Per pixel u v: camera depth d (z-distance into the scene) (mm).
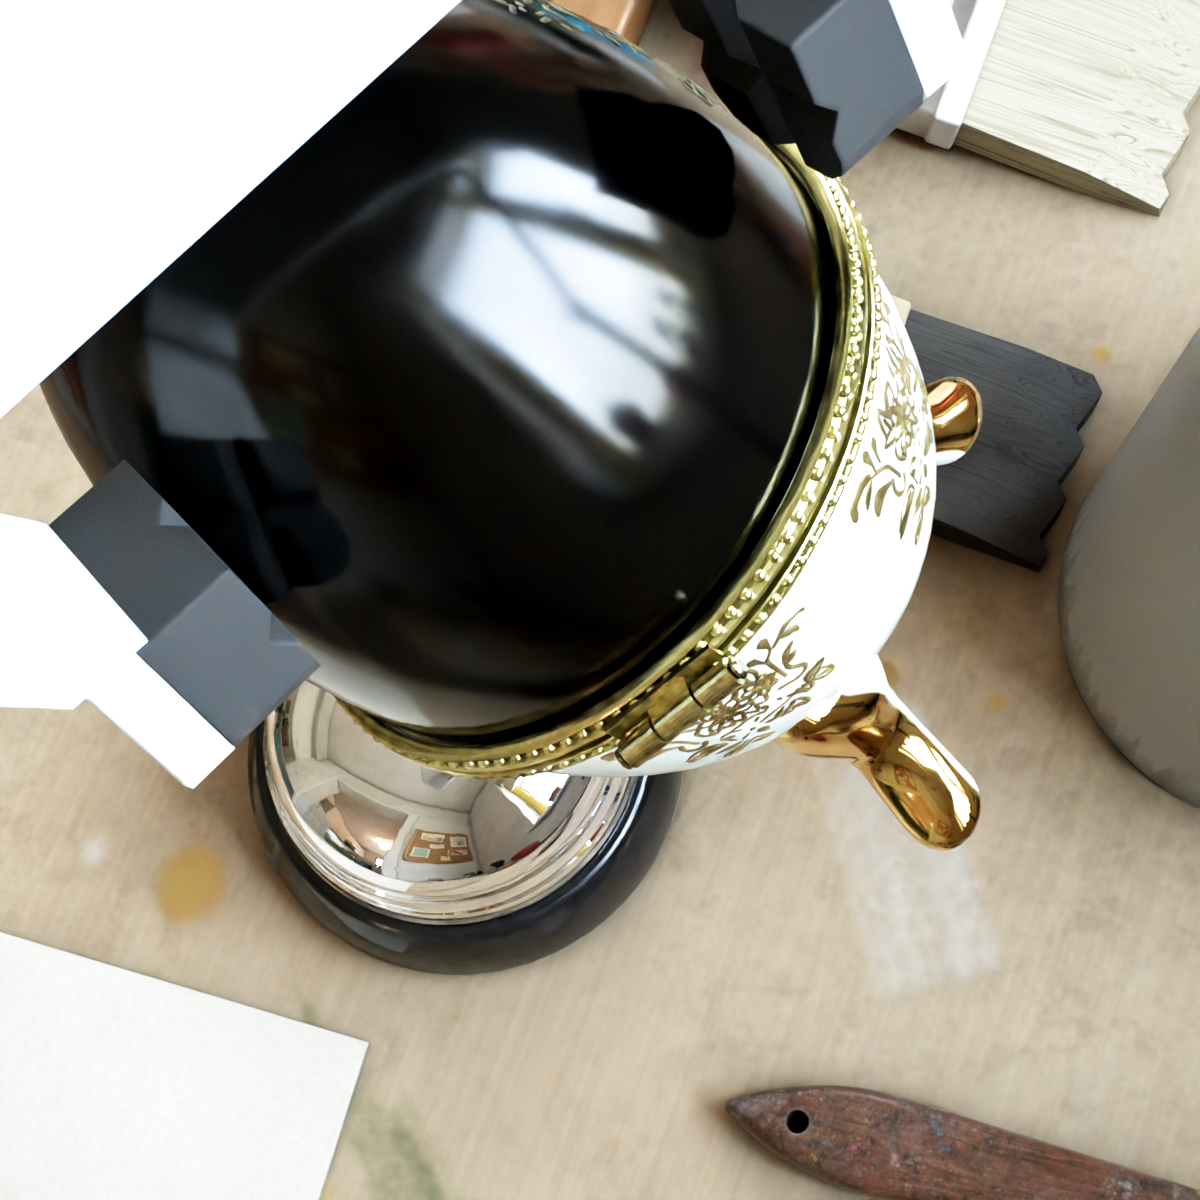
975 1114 410
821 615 204
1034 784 427
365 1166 422
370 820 399
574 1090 421
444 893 402
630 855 418
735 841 431
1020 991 416
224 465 180
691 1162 414
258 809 430
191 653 172
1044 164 457
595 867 415
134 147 135
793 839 429
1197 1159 403
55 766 454
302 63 139
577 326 179
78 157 133
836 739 224
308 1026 430
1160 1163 403
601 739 201
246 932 438
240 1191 422
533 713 200
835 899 425
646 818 419
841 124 183
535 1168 417
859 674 223
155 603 171
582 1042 423
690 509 188
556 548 185
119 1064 433
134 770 451
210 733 178
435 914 409
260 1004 433
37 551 174
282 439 177
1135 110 458
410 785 397
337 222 173
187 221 141
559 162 179
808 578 199
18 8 126
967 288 459
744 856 430
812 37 176
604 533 185
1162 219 457
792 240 196
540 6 193
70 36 129
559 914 415
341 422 176
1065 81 458
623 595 190
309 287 173
